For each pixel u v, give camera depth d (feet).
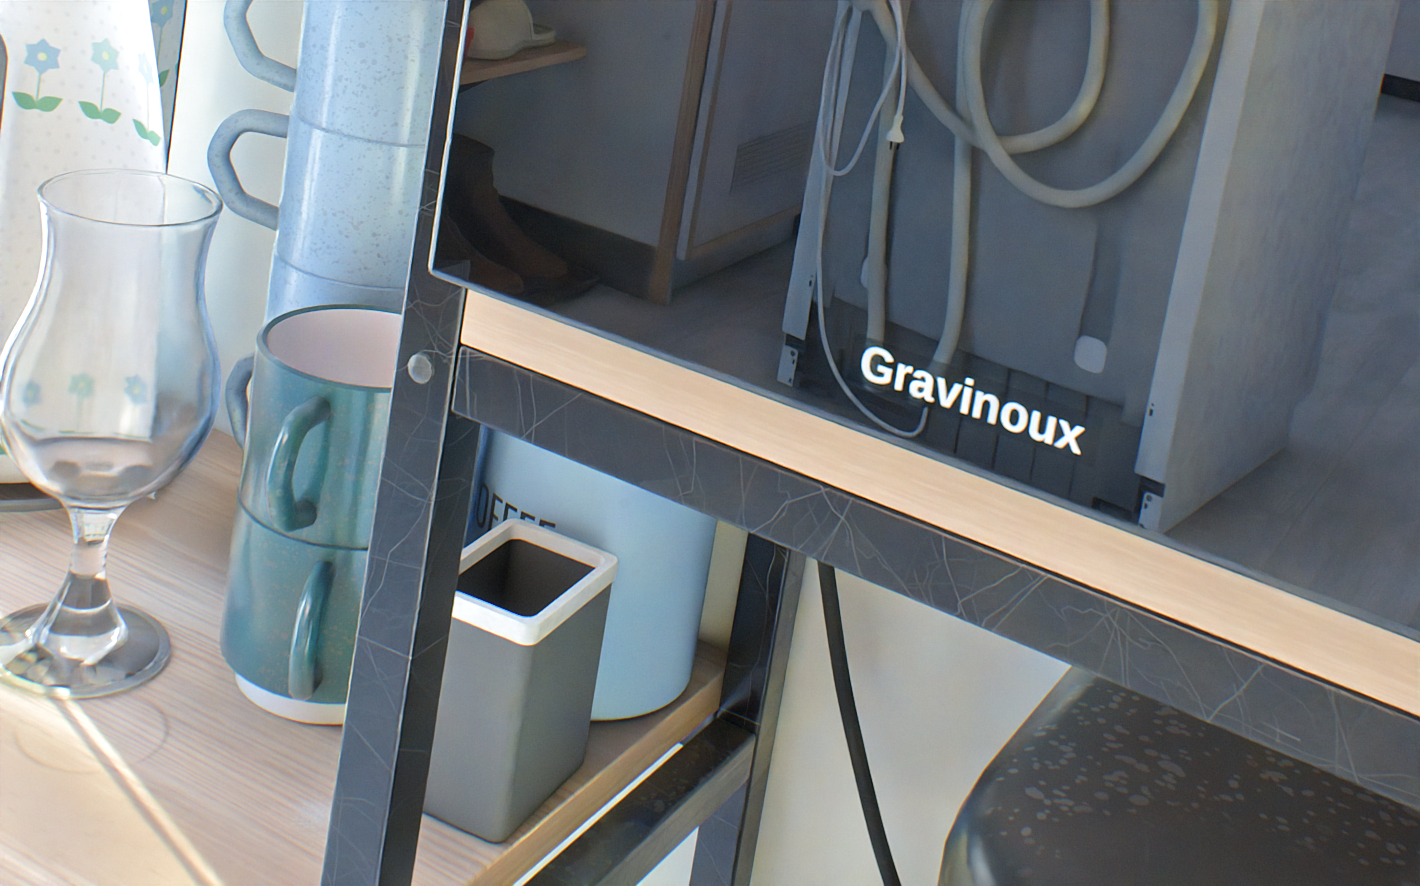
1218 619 1.581
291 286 2.871
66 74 2.885
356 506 2.520
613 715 2.708
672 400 1.806
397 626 1.979
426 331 1.931
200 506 3.125
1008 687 2.759
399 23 2.763
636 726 2.716
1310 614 1.547
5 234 2.939
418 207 1.923
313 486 2.517
